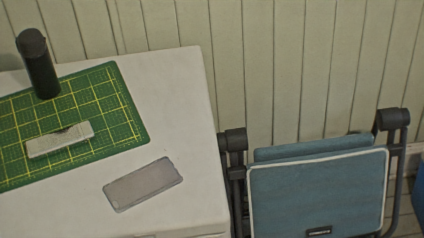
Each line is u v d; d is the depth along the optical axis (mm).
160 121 1422
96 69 1548
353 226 1802
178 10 1637
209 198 1271
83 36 1660
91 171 1337
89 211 1267
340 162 1666
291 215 1753
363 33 1778
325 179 1689
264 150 1688
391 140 1720
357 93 1965
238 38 1734
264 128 2036
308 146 1688
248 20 1691
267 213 1736
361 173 1695
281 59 1815
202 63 1548
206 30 1700
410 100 2023
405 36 1803
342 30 1758
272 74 1858
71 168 1341
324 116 2030
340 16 1718
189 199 1273
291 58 1816
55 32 1637
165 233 1247
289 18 1702
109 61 1565
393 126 1661
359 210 1768
